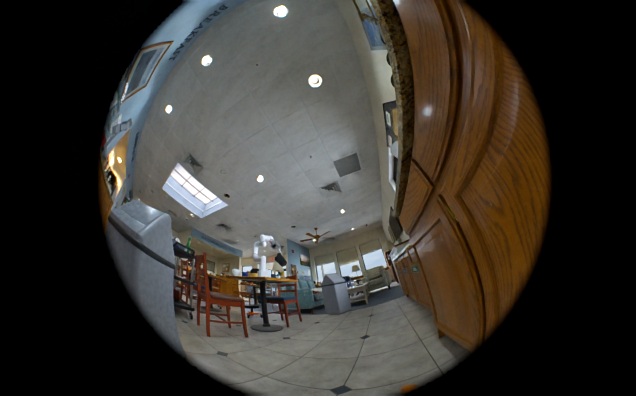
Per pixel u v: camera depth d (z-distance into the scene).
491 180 0.106
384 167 2.796
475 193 0.153
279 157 2.517
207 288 0.672
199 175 2.358
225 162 2.319
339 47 1.312
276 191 3.186
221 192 2.876
